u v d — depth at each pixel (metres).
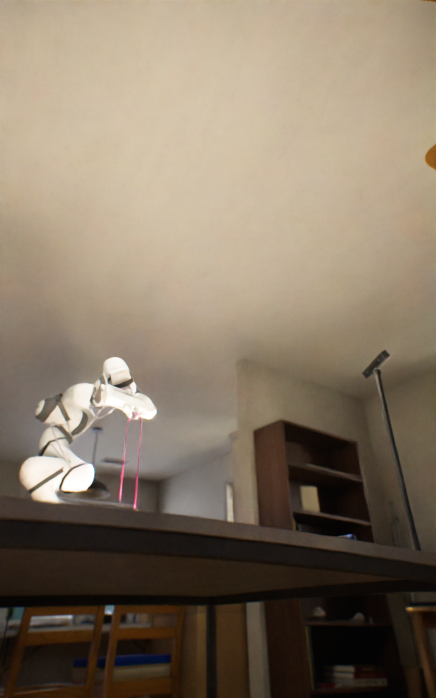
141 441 5.725
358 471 3.789
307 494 3.430
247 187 2.439
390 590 1.573
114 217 2.602
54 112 2.098
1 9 1.785
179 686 2.958
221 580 1.603
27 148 2.247
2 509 0.705
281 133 2.188
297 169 2.355
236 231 2.703
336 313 3.436
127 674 2.751
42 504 0.738
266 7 1.777
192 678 2.896
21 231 2.693
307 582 1.680
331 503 3.839
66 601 1.855
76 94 2.031
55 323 3.489
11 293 3.176
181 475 6.844
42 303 3.275
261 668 2.984
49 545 0.731
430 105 2.109
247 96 2.041
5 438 5.491
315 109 2.099
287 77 1.981
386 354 1.784
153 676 2.822
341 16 1.810
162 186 2.426
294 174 2.379
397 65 1.963
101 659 2.738
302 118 2.131
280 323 3.537
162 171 2.349
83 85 2.000
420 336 3.732
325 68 1.958
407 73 1.991
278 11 1.789
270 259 2.914
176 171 2.350
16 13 1.794
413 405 4.313
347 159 2.317
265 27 1.829
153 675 2.822
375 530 4.066
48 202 2.515
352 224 2.681
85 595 1.901
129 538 0.806
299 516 3.341
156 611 2.902
